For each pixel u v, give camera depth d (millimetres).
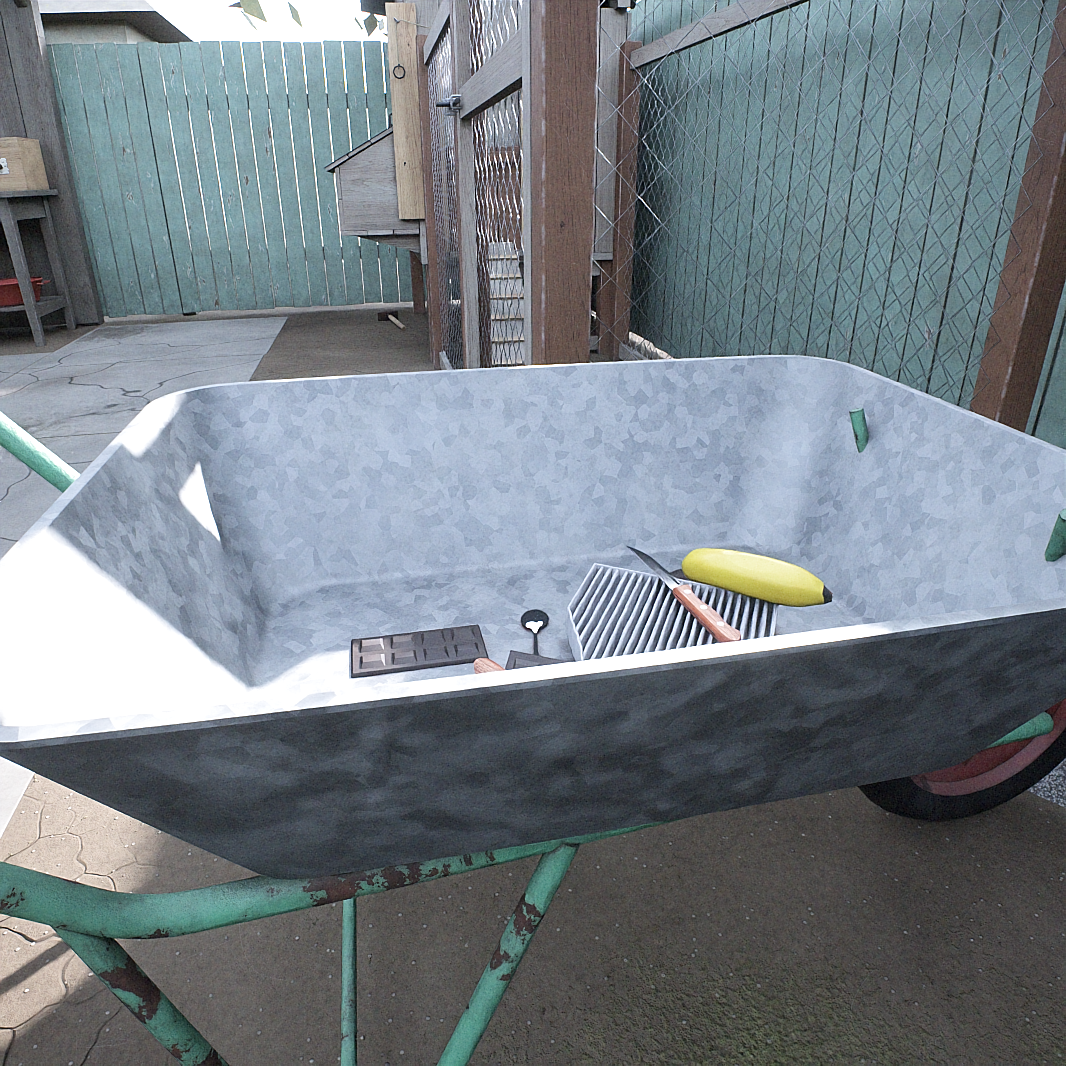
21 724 387
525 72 962
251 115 4146
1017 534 637
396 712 347
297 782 383
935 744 529
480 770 412
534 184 973
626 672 346
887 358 1872
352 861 482
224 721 314
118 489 605
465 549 889
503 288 2920
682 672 371
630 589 785
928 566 718
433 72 2674
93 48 3849
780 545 927
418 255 3262
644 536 930
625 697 379
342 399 853
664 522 933
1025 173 1115
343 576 865
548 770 429
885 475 801
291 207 4398
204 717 313
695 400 932
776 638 366
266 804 395
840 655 391
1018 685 476
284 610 807
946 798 892
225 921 485
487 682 336
